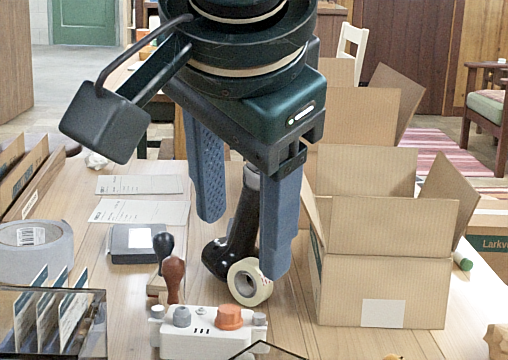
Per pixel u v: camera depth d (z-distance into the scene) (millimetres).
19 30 5638
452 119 6205
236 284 887
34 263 907
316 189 1004
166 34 316
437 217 795
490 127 4728
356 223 799
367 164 997
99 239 1060
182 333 743
